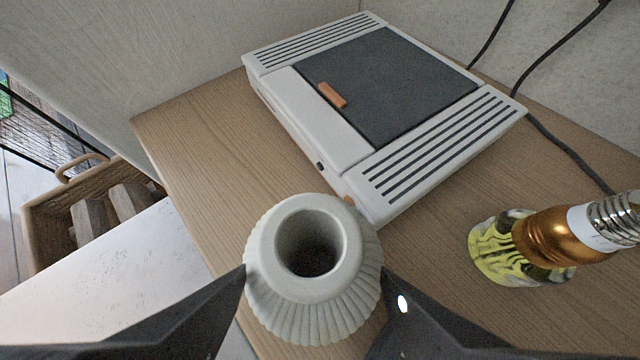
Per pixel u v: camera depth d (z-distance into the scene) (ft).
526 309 0.582
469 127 0.684
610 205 0.373
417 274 0.628
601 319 0.569
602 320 0.567
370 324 0.569
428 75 0.805
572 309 0.581
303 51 0.891
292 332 0.341
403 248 0.665
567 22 0.790
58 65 0.702
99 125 0.890
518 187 0.767
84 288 0.797
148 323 0.216
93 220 1.867
